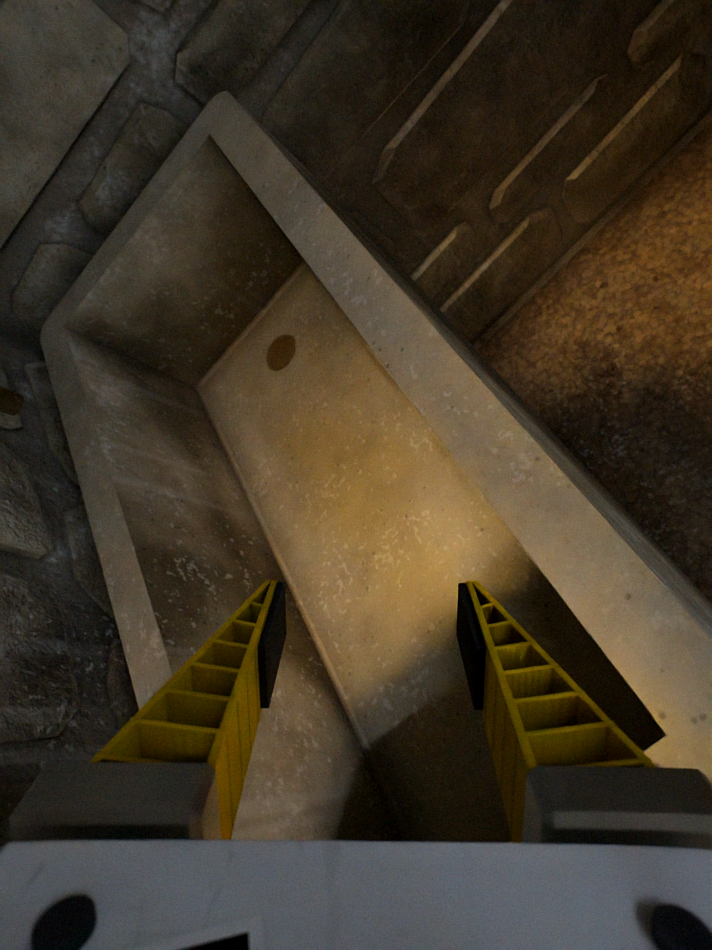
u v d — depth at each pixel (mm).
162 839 95
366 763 763
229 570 841
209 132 892
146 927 76
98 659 738
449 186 1220
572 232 1465
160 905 78
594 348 1395
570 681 131
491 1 1035
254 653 143
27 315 1046
